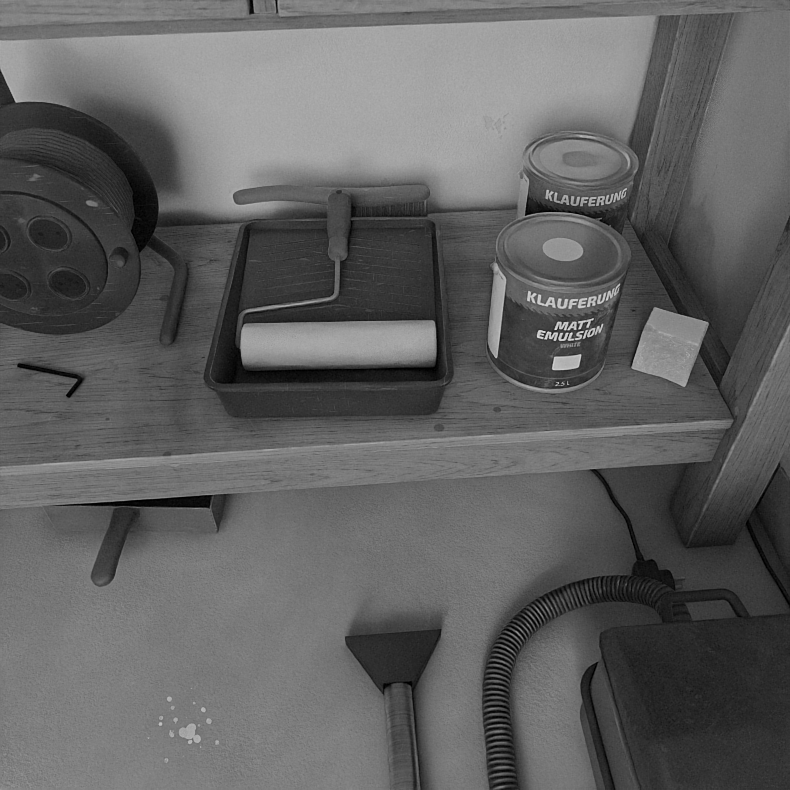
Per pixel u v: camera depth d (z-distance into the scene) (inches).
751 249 41.93
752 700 26.90
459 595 39.44
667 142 42.65
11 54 40.72
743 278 42.97
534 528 42.30
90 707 35.53
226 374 35.82
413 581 40.04
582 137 41.16
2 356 38.28
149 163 45.72
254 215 48.78
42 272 34.46
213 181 46.88
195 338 39.11
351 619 38.54
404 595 39.47
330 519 42.86
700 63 39.59
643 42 42.87
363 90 43.58
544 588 39.68
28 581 40.25
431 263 40.58
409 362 36.03
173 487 35.62
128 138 44.52
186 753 34.04
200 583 40.07
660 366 36.35
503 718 33.82
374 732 34.61
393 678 34.88
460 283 42.15
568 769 33.42
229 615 38.76
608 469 45.19
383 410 34.66
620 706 27.82
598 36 42.44
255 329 35.83
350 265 40.53
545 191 38.43
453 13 21.70
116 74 41.88
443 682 36.21
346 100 43.92
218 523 42.36
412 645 36.44
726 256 44.76
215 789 32.98
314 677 36.44
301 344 35.54
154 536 42.16
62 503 35.83
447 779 33.17
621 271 32.77
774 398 33.07
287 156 46.08
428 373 36.96
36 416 35.35
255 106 43.75
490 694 34.60
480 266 43.24
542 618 37.27
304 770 33.49
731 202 43.79
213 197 47.65
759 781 24.62
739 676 27.80
